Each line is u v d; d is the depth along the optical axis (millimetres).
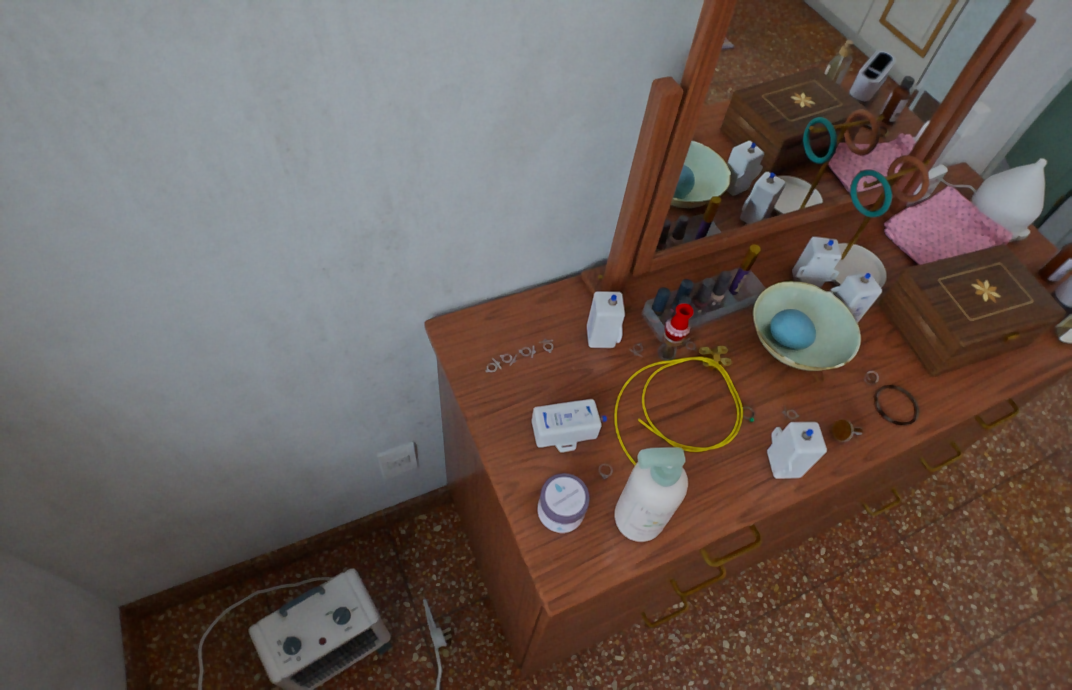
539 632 1010
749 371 1038
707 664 1541
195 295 822
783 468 907
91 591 1300
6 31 528
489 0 680
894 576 1699
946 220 1262
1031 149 2411
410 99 734
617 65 820
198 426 1032
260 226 783
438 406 1305
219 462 1135
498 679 1483
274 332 938
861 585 1679
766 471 944
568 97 827
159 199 696
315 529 1514
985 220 1234
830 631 1607
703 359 1017
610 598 1010
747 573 1671
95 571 1245
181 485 1141
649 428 962
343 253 874
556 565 842
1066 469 1927
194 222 738
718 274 1145
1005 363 1097
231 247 788
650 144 811
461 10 675
